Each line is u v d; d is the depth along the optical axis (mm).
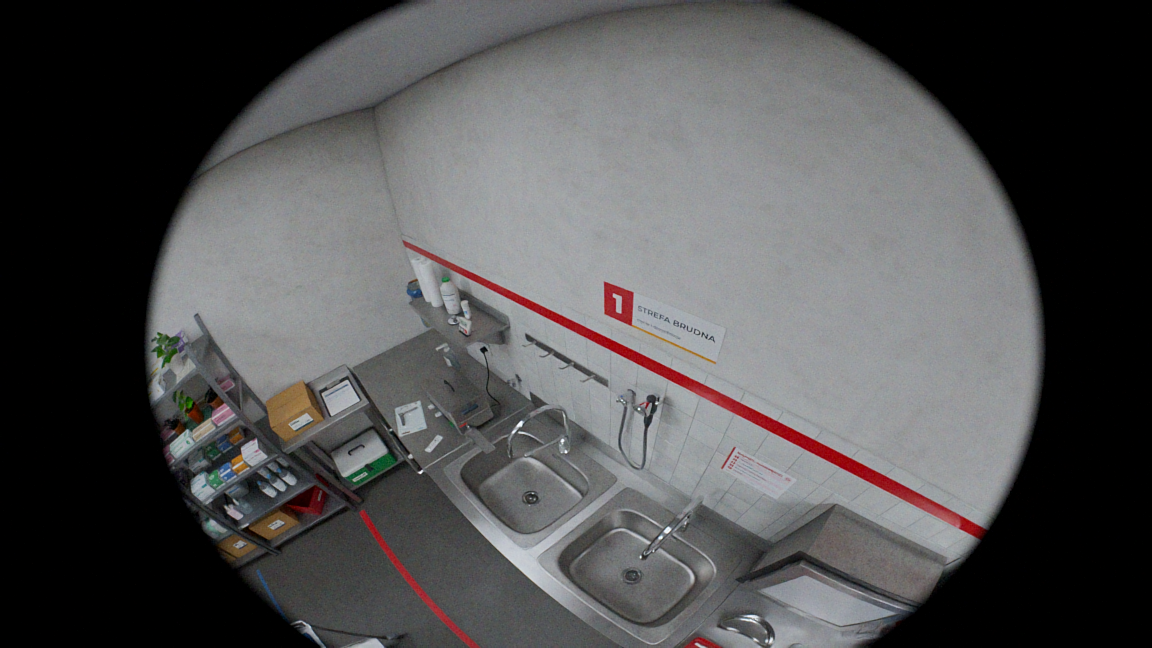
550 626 1444
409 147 1231
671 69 449
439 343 2213
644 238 737
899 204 357
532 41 556
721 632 819
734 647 752
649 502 1308
